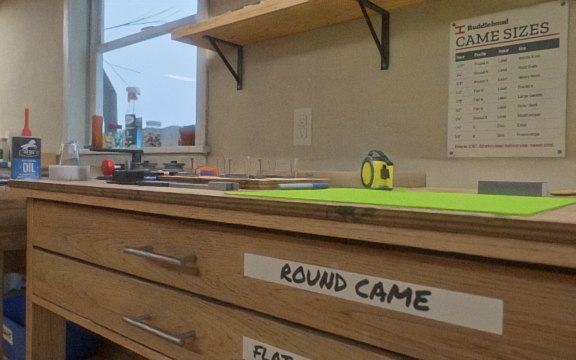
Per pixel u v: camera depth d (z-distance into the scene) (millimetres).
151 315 840
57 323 1241
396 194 713
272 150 1506
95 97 2482
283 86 1476
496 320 454
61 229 1079
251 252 675
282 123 1478
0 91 3105
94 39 2510
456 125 1111
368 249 548
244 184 851
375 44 1260
